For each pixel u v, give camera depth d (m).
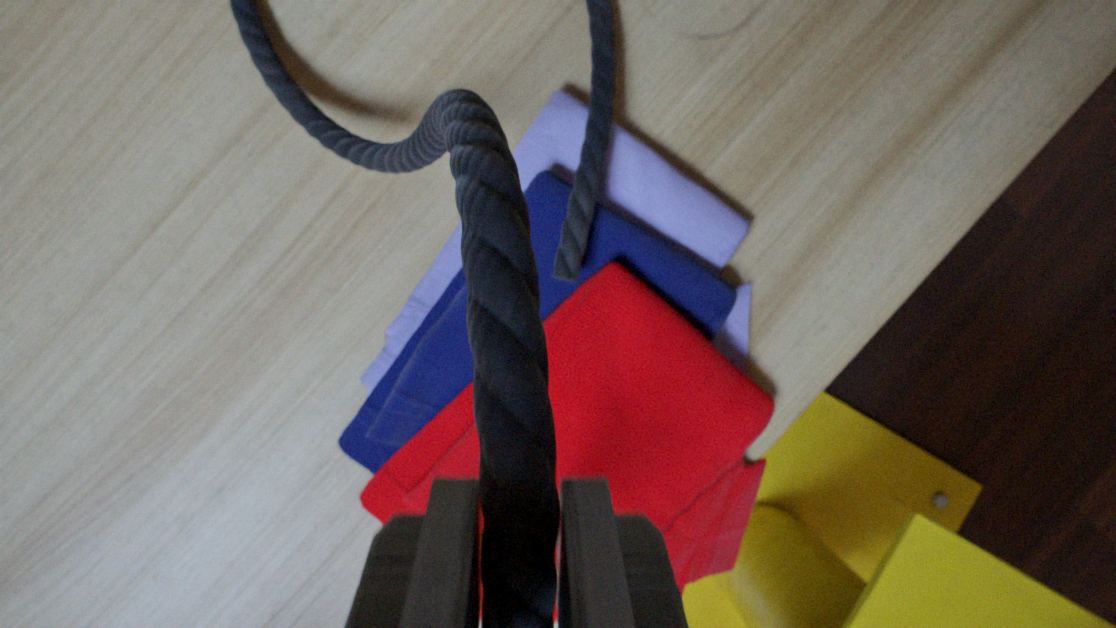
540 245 0.315
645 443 0.326
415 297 0.324
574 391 0.314
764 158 0.345
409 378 0.316
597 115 0.313
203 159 0.330
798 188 0.346
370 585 0.090
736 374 0.327
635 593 0.091
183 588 0.335
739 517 0.356
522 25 0.337
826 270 0.348
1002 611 0.513
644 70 0.340
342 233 0.334
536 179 0.311
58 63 0.325
